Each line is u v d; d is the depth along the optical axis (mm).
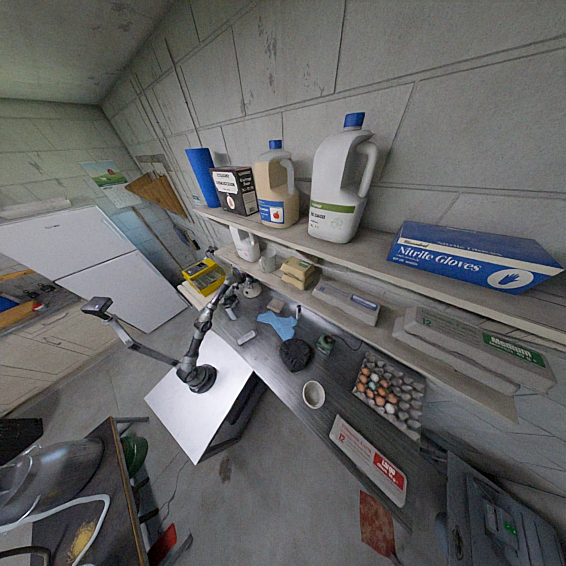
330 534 943
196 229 1759
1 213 1041
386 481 539
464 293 297
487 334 401
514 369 347
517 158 292
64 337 1482
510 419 378
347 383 821
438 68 290
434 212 410
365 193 377
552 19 215
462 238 320
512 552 579
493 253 275
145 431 1347
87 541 760
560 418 518
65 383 1677
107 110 1345
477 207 359
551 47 226
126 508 825
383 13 290
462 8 246
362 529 948
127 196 1761
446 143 333
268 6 377
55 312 1364
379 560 876
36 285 1531
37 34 582
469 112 295
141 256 1622
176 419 825
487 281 297
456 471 804
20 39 598
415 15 273
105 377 1701
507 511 638
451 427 941
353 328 585
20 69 783
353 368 873
